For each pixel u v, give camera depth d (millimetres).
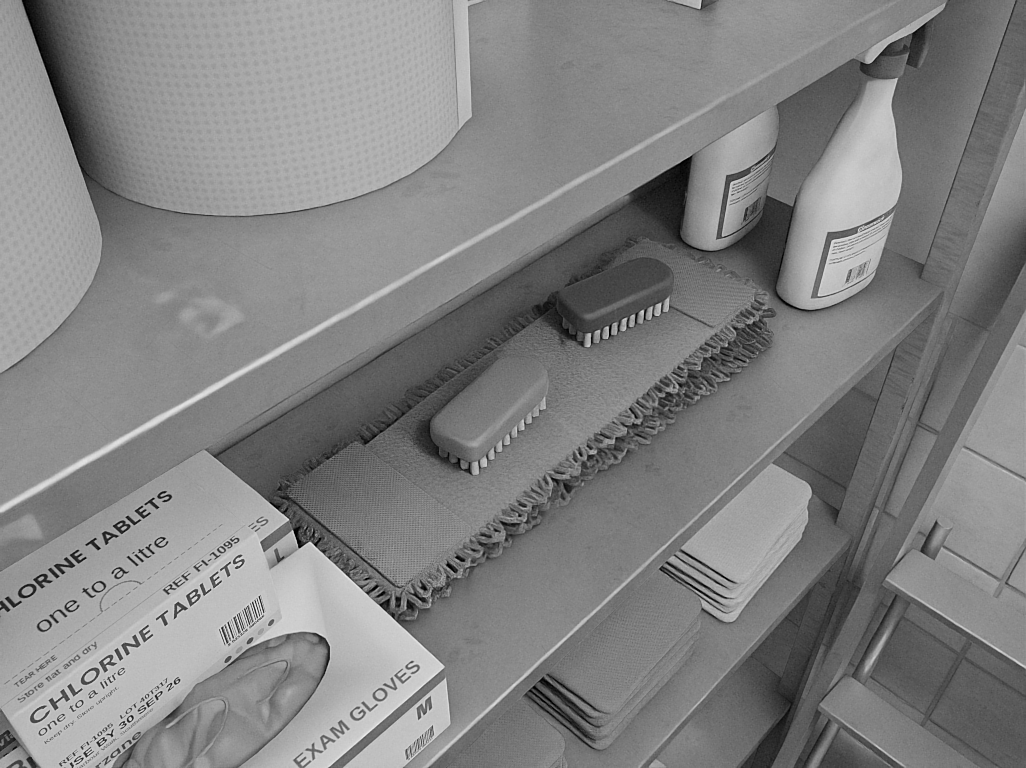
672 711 977
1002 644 1008
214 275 345
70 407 296
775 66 464
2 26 283
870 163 786
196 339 319
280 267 348
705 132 443
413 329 859
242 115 344
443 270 355
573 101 439
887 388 993
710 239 922
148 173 366
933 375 1042
